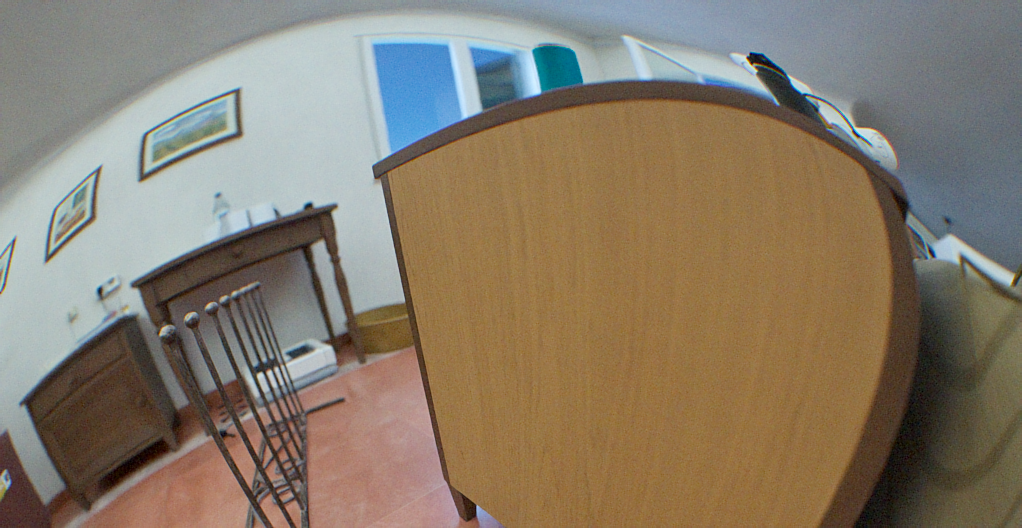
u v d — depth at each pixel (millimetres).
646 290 219
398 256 431
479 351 413
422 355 524
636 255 208
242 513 884
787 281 139
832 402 153
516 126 197
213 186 1036
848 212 73
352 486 892
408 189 337
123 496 1121
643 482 318
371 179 1468
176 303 1271
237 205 1178
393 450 987
